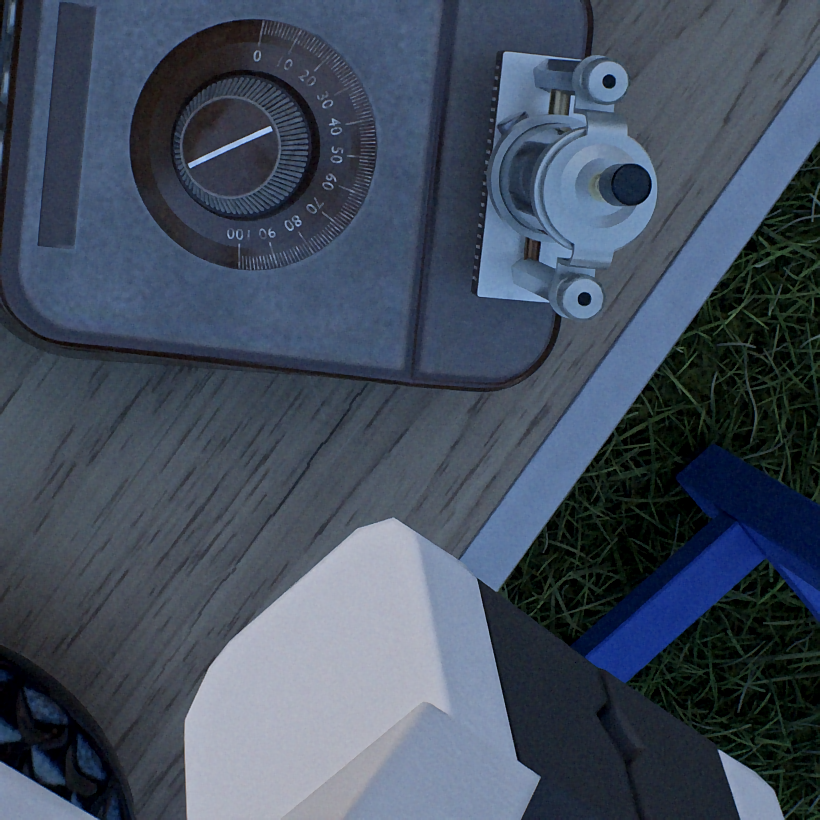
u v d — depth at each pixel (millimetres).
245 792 108
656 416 1310
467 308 455
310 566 523
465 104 448
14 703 464
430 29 445
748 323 1316
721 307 1311
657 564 1327
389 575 110
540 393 526
